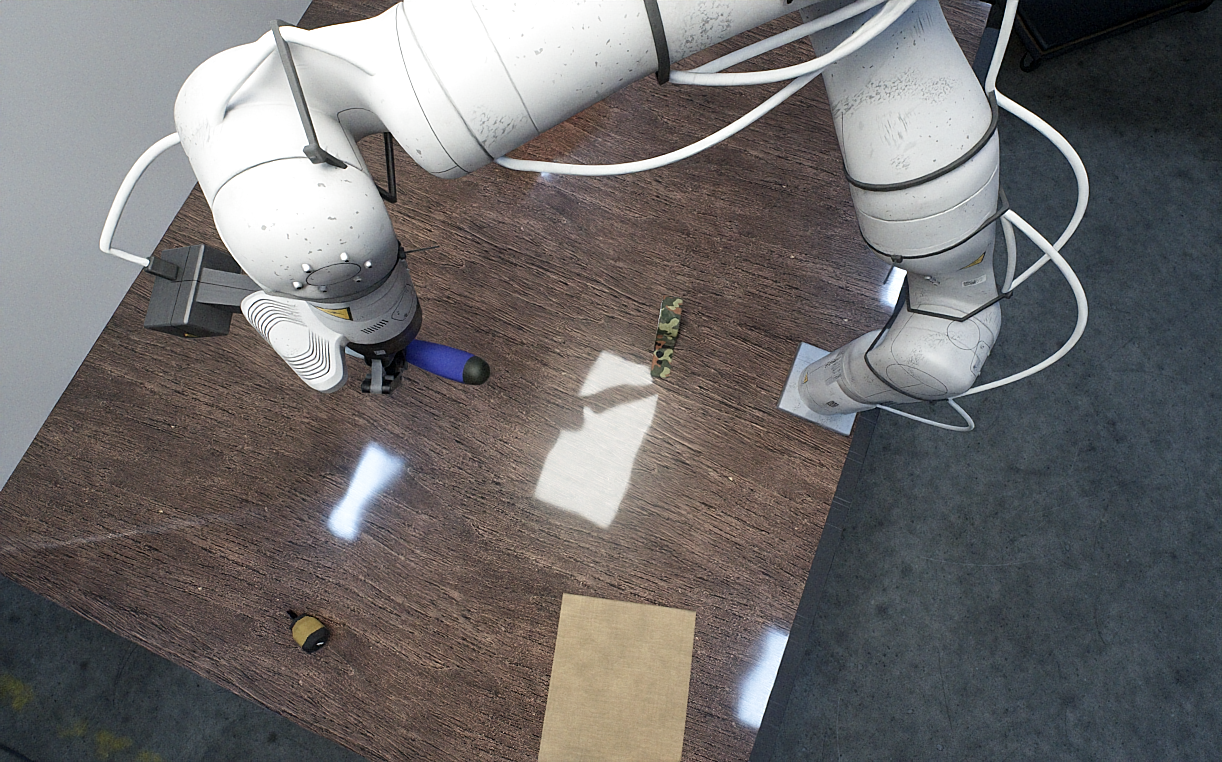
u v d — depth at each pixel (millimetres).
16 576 757
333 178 208
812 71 240
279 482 779
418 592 745
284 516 769
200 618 742
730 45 926
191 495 777
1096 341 1692
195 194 880
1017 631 1518
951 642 1514
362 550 758
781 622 730
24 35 621
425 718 711
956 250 350
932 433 1638
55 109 673
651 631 727
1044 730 1464
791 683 717
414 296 385
